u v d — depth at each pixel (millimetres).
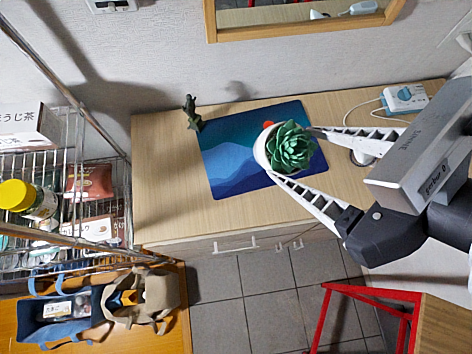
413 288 1129
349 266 1542
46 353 1373
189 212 663
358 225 201
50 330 1251
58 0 447
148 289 1281
